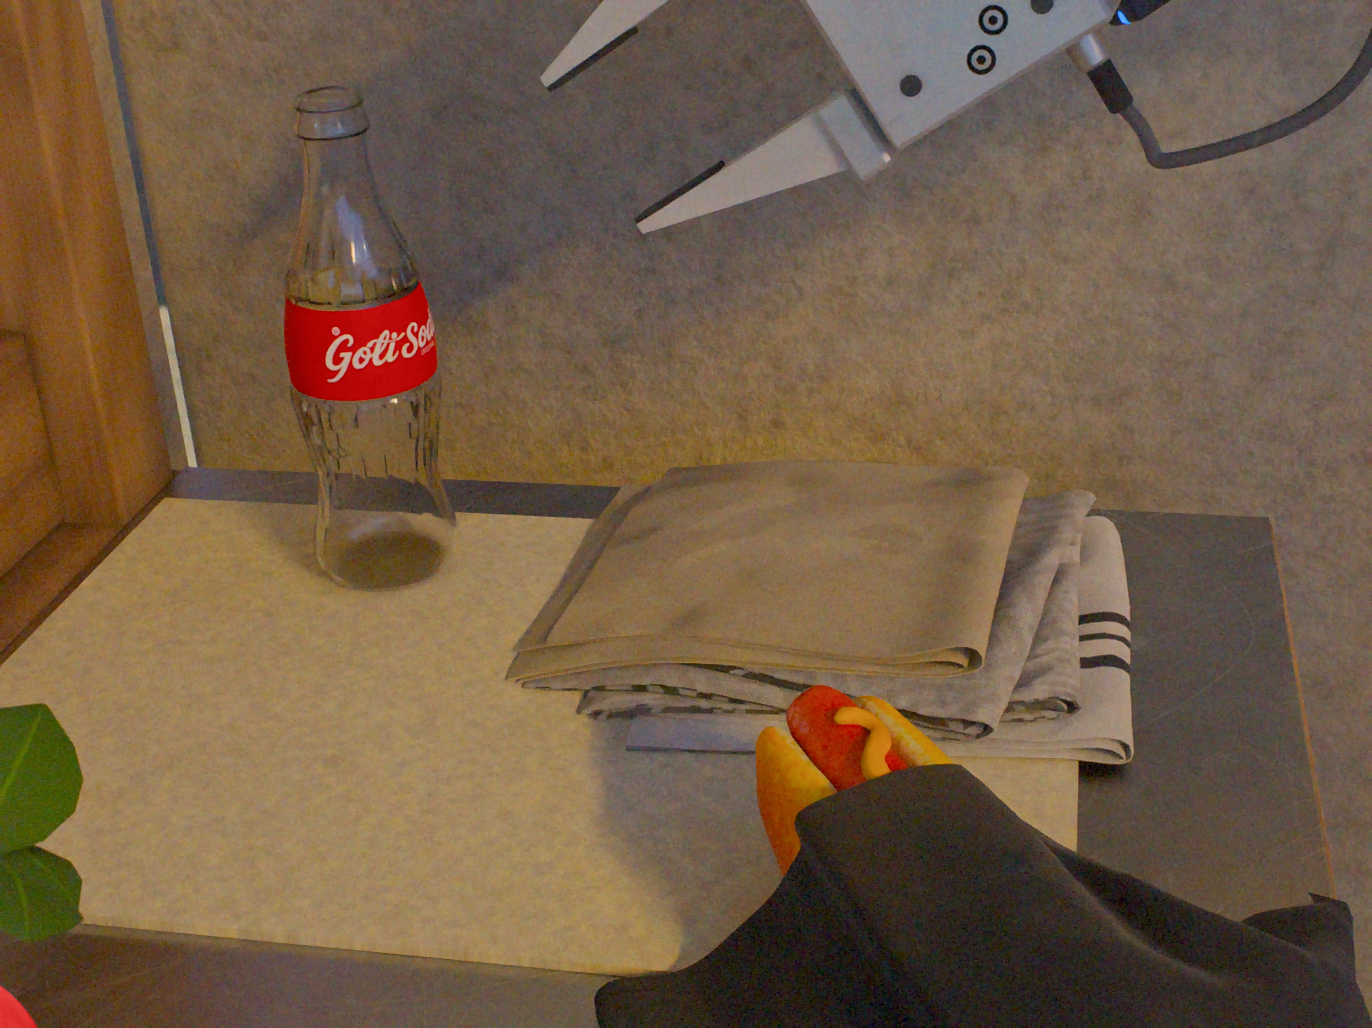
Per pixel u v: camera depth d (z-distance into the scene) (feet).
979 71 1.708
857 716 1.575
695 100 2.581
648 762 1.847
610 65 2.581
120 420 2.373
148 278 2.860
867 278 2.653
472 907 1.660
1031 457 2.734
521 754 1.870
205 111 2.729
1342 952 1.552
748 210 2.640
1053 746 1.816
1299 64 2.406
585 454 2.874
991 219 2.579
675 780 1.818
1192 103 2.455
